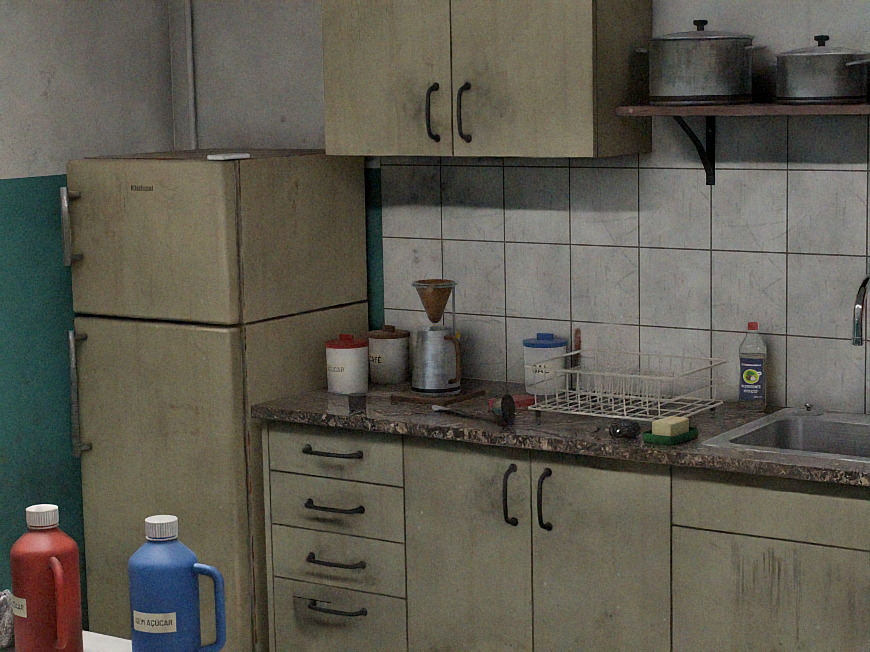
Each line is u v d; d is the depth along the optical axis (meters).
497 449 4.274
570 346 4.780
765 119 4.395
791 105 4.067
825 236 4.347
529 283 4.826
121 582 4.940
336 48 4.711
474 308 4.934
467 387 4.827
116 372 4.851
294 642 4.702
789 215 4.391
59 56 5.062
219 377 4.649
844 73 4.063
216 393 4.662
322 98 5.140
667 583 4.065
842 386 4.370
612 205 4.658
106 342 4.858
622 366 4.701
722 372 4.543
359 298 5.066
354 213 5.023
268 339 4.746
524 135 4.428
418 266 5.020
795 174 4.369
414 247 5.019
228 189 4.579
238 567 4.703
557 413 4.435
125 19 5.268
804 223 4.372
